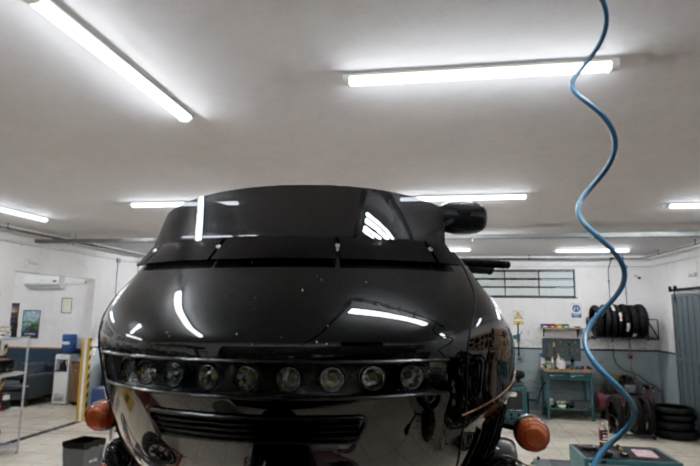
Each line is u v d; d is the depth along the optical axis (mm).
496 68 2408
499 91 2695
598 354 9913
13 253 7407
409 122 3147
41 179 4625
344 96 2778
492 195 5005
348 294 816
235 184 4731
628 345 9858
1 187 4946
